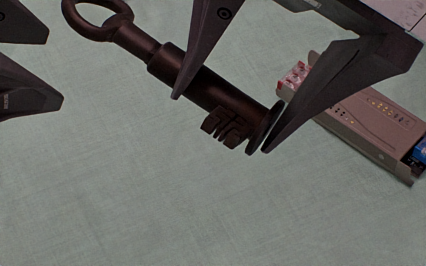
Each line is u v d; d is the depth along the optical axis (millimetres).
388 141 943
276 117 675
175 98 657
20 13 642
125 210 921
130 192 931
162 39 1024
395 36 585
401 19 548
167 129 968
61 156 948
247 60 1014
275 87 999
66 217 915
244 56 1017
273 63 1014
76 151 952
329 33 1036
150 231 911
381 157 946
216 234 912
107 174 940
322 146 965
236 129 651
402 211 932
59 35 1021
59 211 918
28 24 651
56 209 919
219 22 617
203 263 897
